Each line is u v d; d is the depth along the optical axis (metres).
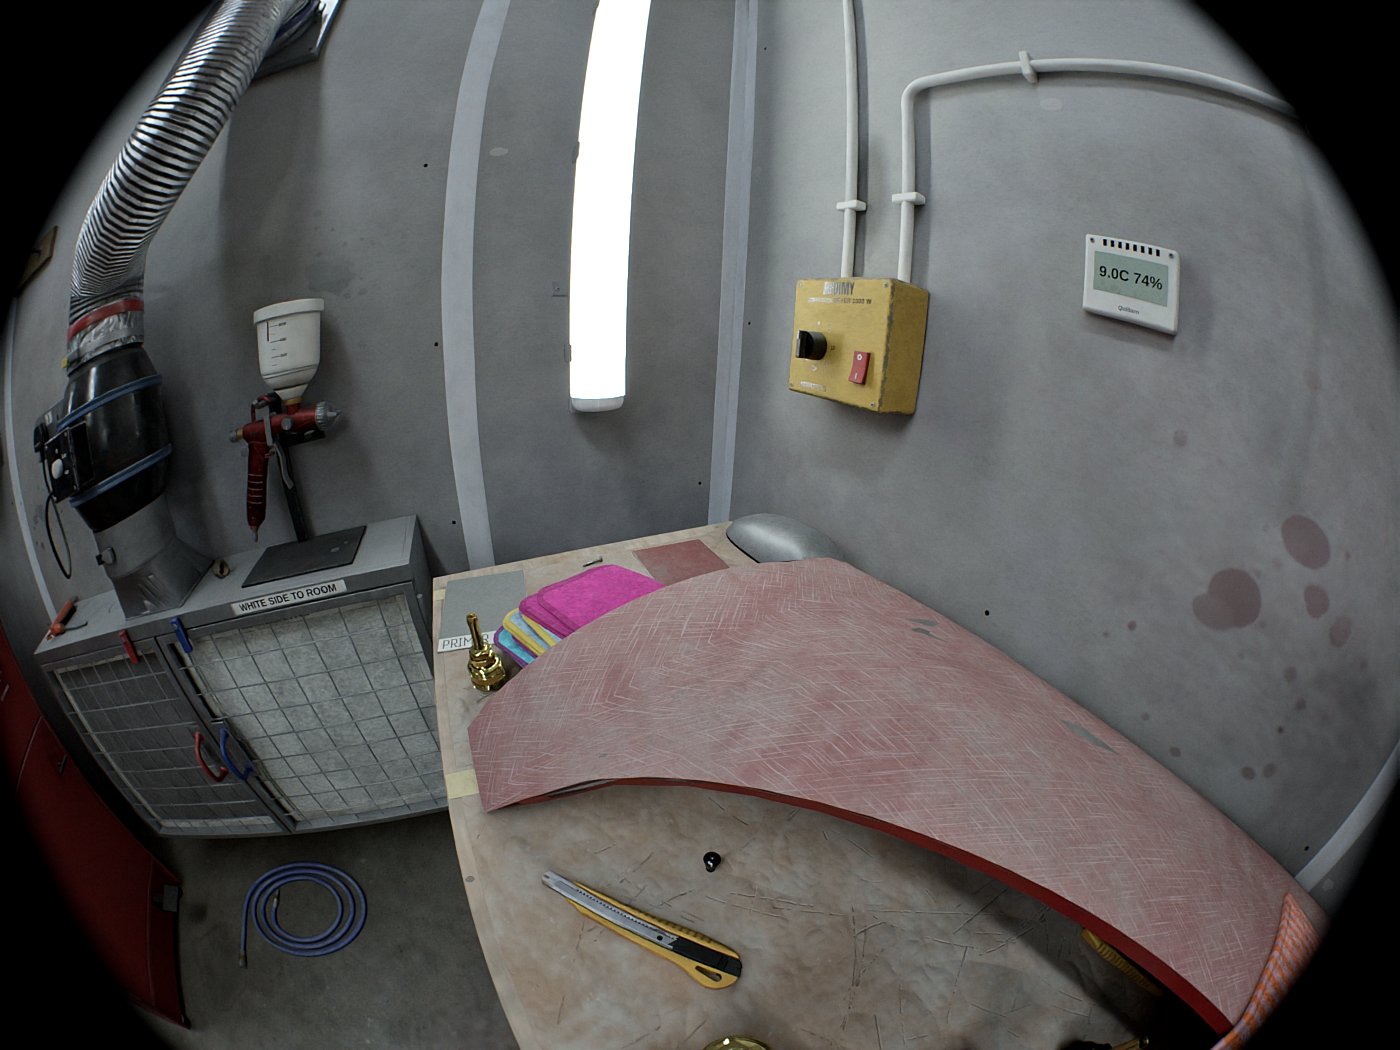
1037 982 0.135
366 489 0.607
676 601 0.339
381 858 0.763
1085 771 0.168
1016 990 0.136
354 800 0.636
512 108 0.442
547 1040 0.130
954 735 0.200
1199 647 0.239
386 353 0.542
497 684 0.374
